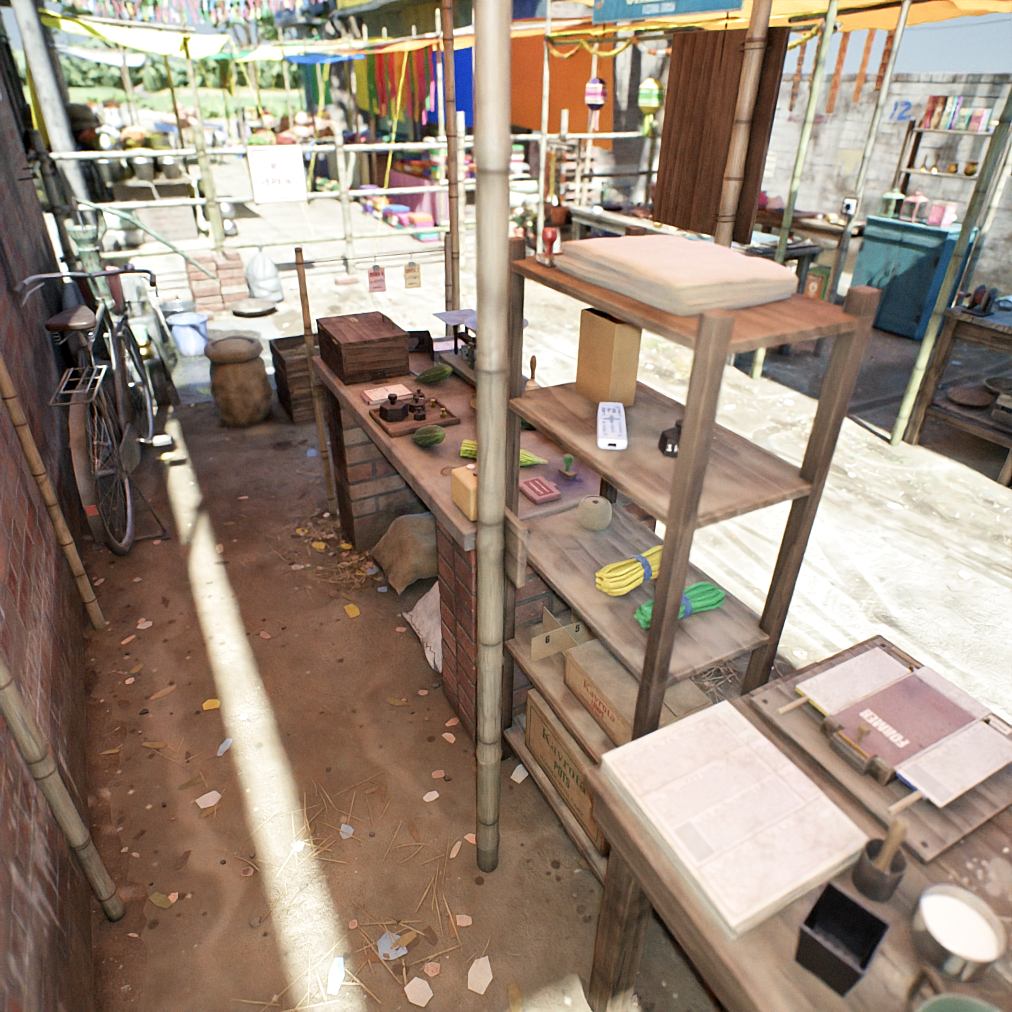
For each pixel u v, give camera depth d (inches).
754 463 52.02
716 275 43.61
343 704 94.28
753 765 48.08
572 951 67.90
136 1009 63.19
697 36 64.67
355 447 114.67
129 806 80.71
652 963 67.07
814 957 37.25
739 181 63.33
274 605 111.72
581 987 65.21
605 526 69.37
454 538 73.42
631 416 59.03
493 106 38.07
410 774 84.92
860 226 245.61
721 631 57.22
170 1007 63.37
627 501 79.69
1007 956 39.07
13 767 58.85
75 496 134.75
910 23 212.71
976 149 257.18
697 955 42.05
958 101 214.92
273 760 86.40
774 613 55.67
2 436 87.38
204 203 255.49
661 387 194.22
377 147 274.18
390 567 116.28
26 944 51.72
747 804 45.47
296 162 261.38
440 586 85.66
